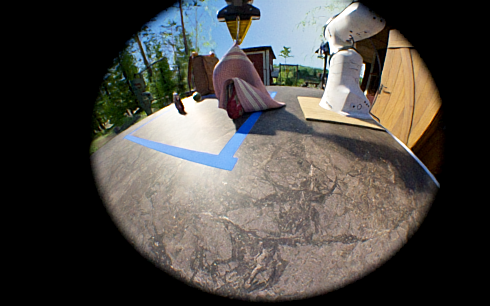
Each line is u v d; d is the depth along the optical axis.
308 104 0.367
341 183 0.113
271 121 0.260
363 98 0.254
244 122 0.260
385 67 0.727
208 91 0.727
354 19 0.090
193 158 0.155
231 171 0.137
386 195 0.082
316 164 0.143
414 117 0.559
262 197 0.106
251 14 0.149
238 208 0.094
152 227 0.054
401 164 0.117
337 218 0.077
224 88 0.218
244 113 0.313
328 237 0.062
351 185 0.107
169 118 0.348
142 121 0.394
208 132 0.225
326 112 0.301
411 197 0.063
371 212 0.071
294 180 0.124
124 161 0.130
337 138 0.196
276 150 0.171
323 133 0.212
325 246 0.055
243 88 0.253
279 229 0.076
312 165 0.142
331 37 0.198
